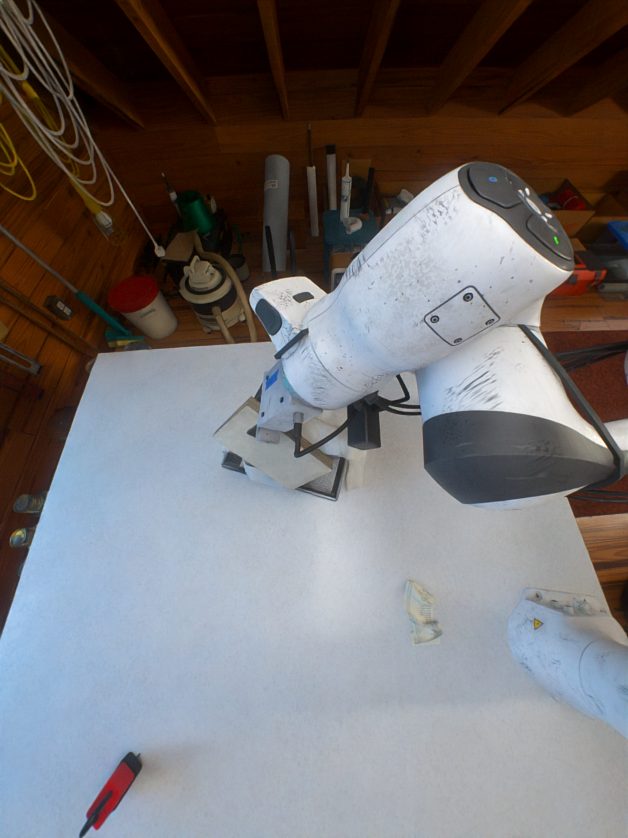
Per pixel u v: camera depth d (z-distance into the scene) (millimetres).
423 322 126
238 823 379
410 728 424
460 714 430
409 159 1713
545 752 406
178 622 494
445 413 167
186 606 506
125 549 550
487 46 979
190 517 577
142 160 1634
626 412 1392
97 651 474
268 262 1697
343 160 1673
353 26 1058
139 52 1120
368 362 164
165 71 1251
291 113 1474
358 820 379
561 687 378
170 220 2008
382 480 604
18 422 1062
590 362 281
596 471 135
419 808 383
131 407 694
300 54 1202
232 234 2075
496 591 506
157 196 1840
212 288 1416
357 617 495
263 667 464
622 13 848
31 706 440
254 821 380
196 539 558
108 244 1600
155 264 1886
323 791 394
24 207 1101
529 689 441
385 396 694
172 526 569
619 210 1759
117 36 1027
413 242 113
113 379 733
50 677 457
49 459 1187
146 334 1620
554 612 430
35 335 1146
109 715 435
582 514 1181
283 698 445
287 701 443
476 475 146
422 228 109
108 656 471
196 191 1656
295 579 524
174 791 395
